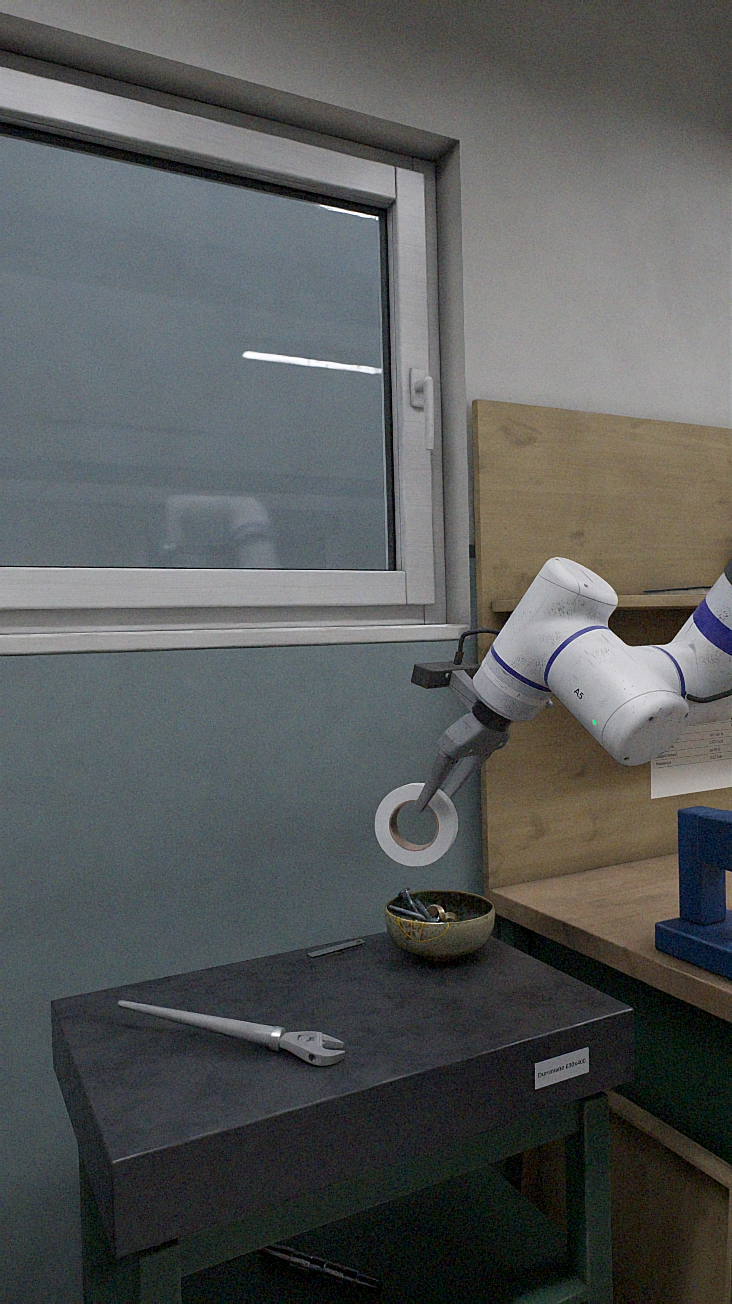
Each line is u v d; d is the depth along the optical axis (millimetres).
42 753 1245
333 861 1458
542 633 1023
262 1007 1091
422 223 1586
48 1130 1255
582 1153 1059
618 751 936
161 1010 1014
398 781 1514
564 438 1626
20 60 1292
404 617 1604
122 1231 781
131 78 1359
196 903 1351
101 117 1325
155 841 1321
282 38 1399
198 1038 1011
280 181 1486
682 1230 1207
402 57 1500
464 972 1185
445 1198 1233
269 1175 845
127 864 1302
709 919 1231
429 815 1543
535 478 1596
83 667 1270
